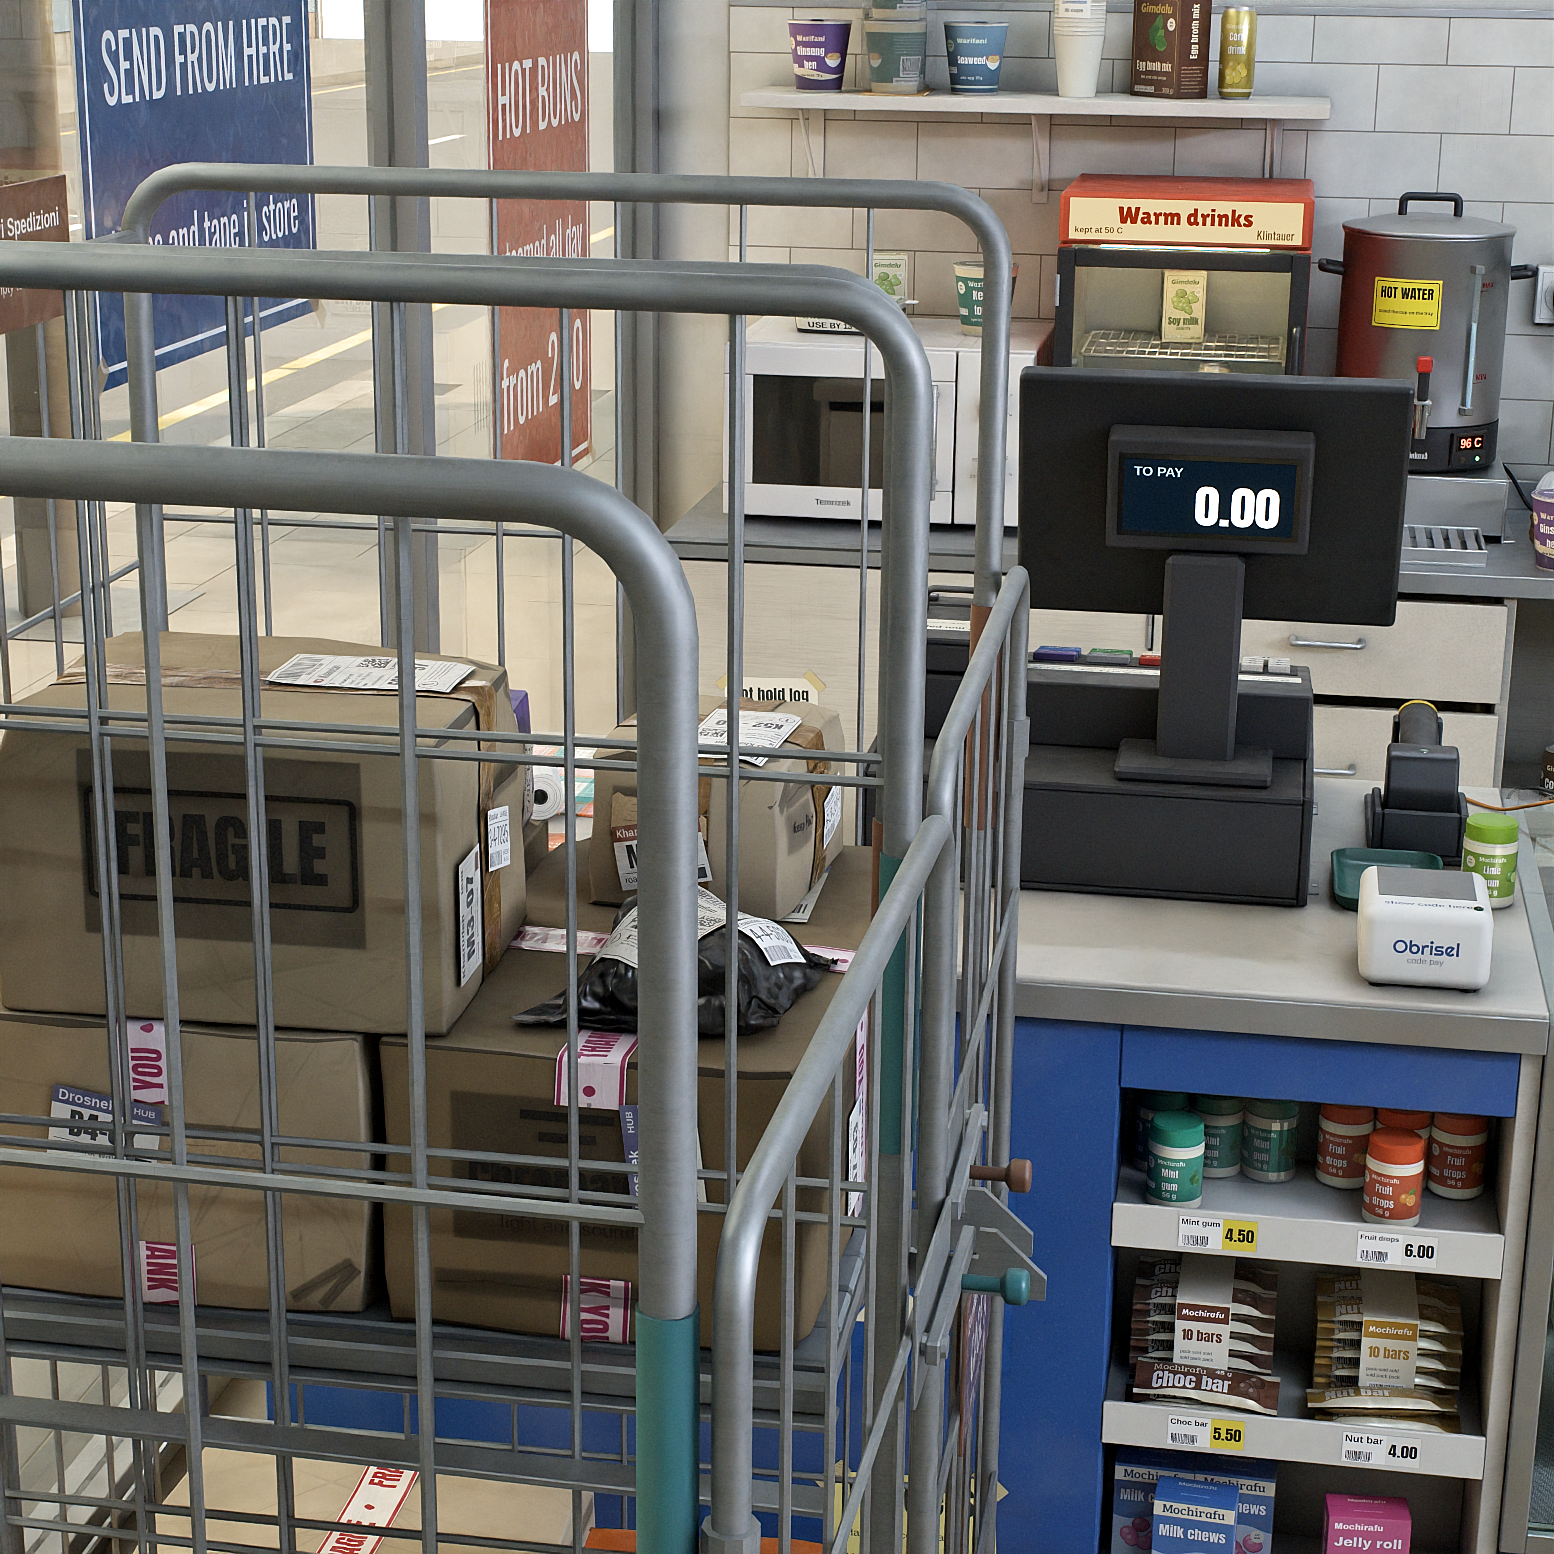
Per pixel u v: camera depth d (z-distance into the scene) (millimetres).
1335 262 4294
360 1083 1828
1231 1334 2535
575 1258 1724
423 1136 1078
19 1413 1804
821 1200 1862
